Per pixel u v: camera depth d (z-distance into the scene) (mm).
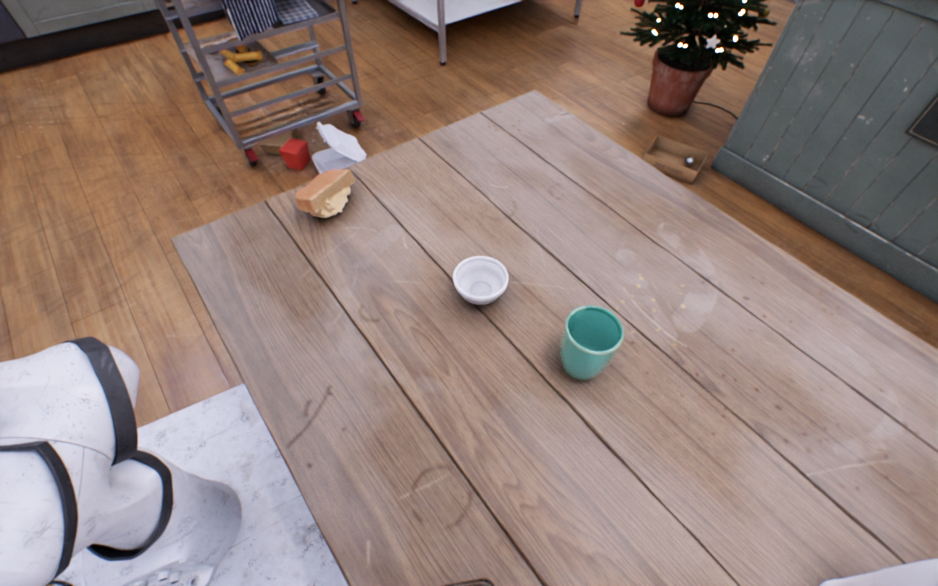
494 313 777
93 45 2898
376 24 3210
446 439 645
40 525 422
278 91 2661
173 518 613
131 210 2046
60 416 465
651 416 672
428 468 621
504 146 1059
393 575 545
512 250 864
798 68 1837
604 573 552
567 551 565
